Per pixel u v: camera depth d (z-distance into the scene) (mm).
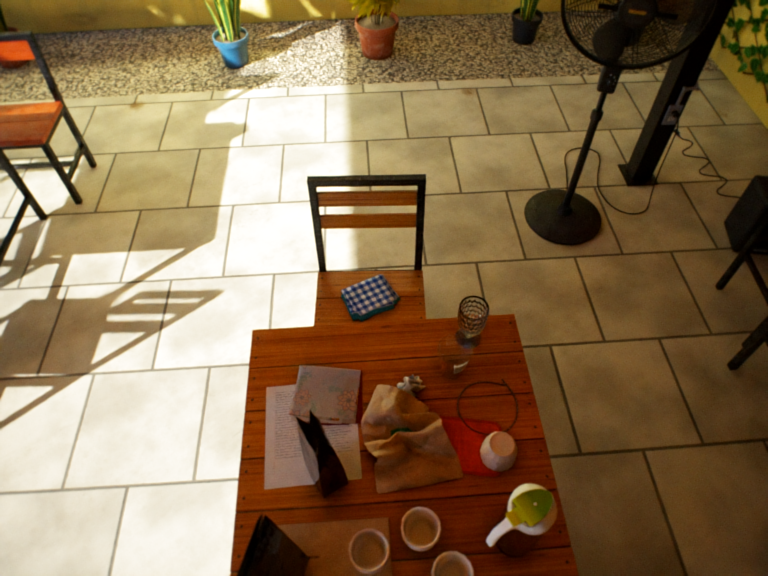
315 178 1857
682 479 2102
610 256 2785
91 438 2210
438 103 3583
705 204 3011
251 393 1541
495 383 1554
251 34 4129
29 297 2641
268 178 3149
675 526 1998
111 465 2143
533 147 3309
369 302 2047
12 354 2448
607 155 3263
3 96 3666
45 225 2933
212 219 2953
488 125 3440
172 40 4086
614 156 3257
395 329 1669
